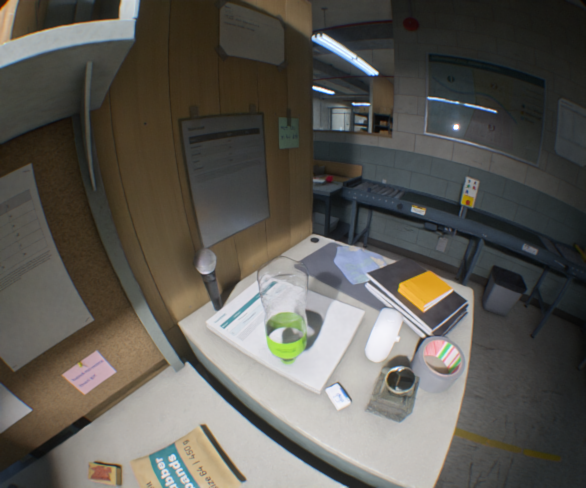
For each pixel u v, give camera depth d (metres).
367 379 0.352
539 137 0.978
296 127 0.587
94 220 0.246
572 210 0.957
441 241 2.033
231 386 0.421
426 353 0.375
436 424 0.254
